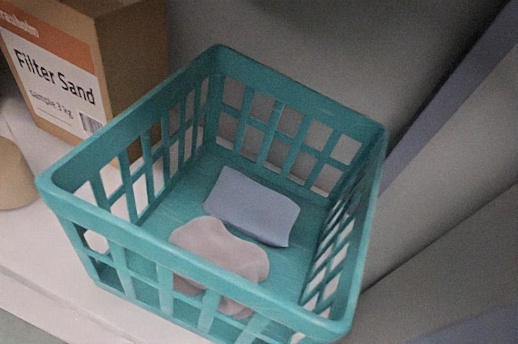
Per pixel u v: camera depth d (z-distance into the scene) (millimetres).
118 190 264
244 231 375
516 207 327
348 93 360
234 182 401
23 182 304
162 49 338
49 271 297
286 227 384
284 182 434
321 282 284
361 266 209
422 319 387
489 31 249
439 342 119
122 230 176
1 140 298
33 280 288
